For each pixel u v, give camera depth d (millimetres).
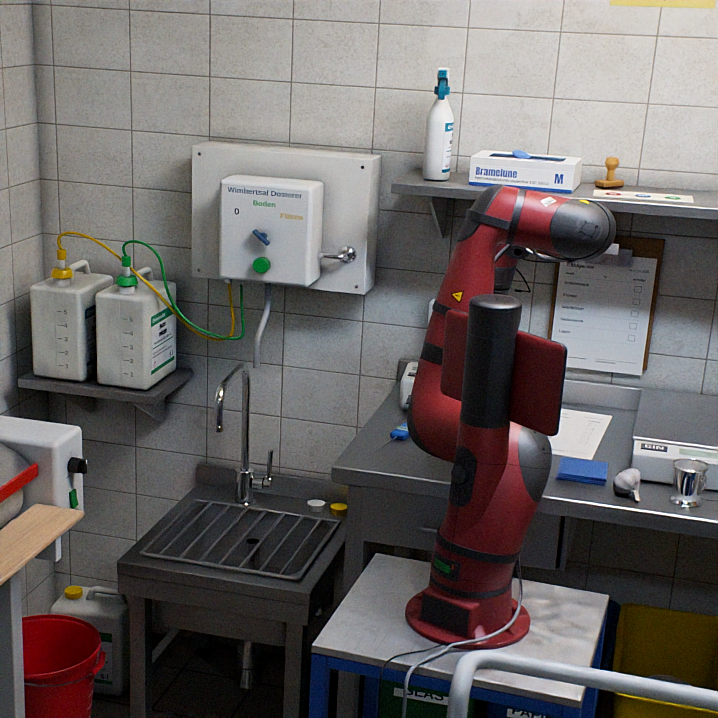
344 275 2930
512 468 2024
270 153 2885
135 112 3051
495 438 1992
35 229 3191
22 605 3408
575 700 1924
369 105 2887
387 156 2913
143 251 3164
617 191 2689
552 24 2722
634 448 2522
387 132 2896
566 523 2483
